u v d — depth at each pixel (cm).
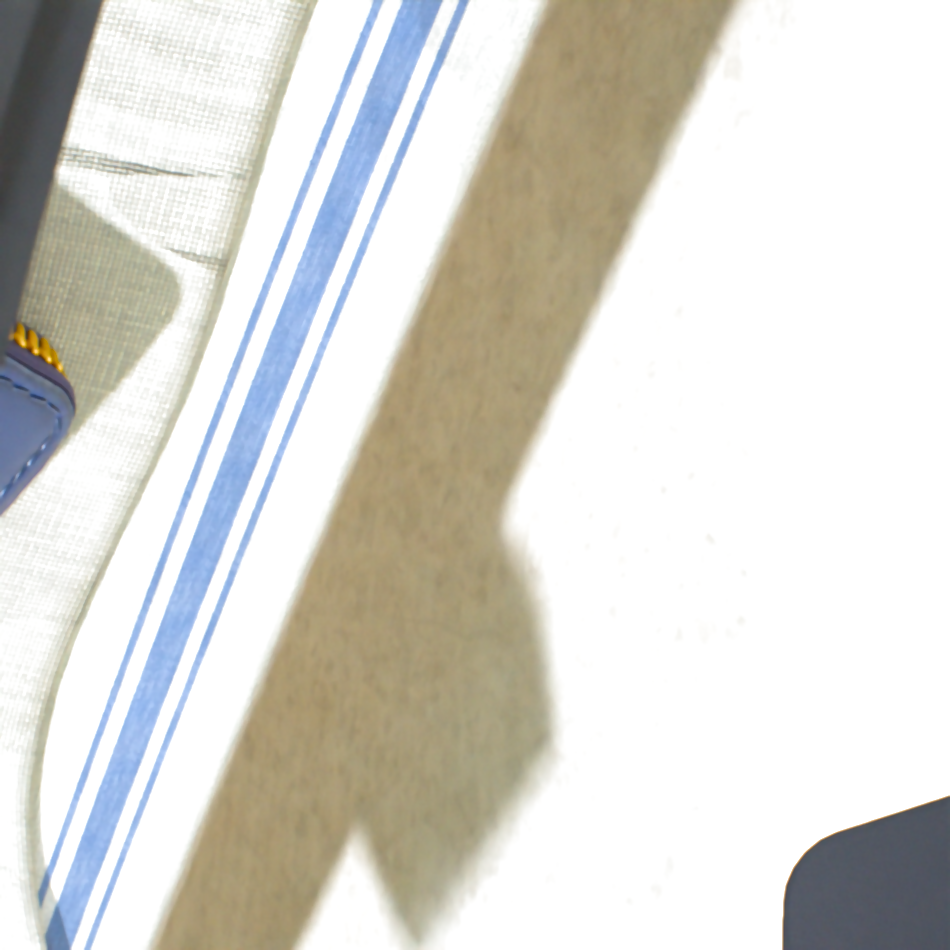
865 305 39.1
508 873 47.4
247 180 30.8
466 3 30.6
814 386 40.2
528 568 47.6
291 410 33.8
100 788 37.0
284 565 35.6
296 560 35.7
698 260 43.4
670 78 44.5
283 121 30.6
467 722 49.2
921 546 37.5
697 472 42.9
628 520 44.7
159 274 31.2
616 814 44.3
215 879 59.3
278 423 33.8
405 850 51.1
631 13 45.8
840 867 10.7
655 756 43.4
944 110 37.7
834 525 39.4
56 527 33.2
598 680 45.2
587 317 46.4
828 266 40.1
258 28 29.4
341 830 53.7
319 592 55.4
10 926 37.8
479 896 48.3
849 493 39.2
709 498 42.6
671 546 43.5
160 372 32.2
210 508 34.3
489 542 49.0
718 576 42.1
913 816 10.6
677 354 43.7
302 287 32.5
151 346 31.9
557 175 47.8
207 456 33.7
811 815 39.3
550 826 46.2
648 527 44.1
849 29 39.9
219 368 32.8
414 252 32.9
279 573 35.6
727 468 42.2
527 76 49.1
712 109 43.3
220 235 31.2
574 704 45.8
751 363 41.8
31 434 29.8
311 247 32.1
